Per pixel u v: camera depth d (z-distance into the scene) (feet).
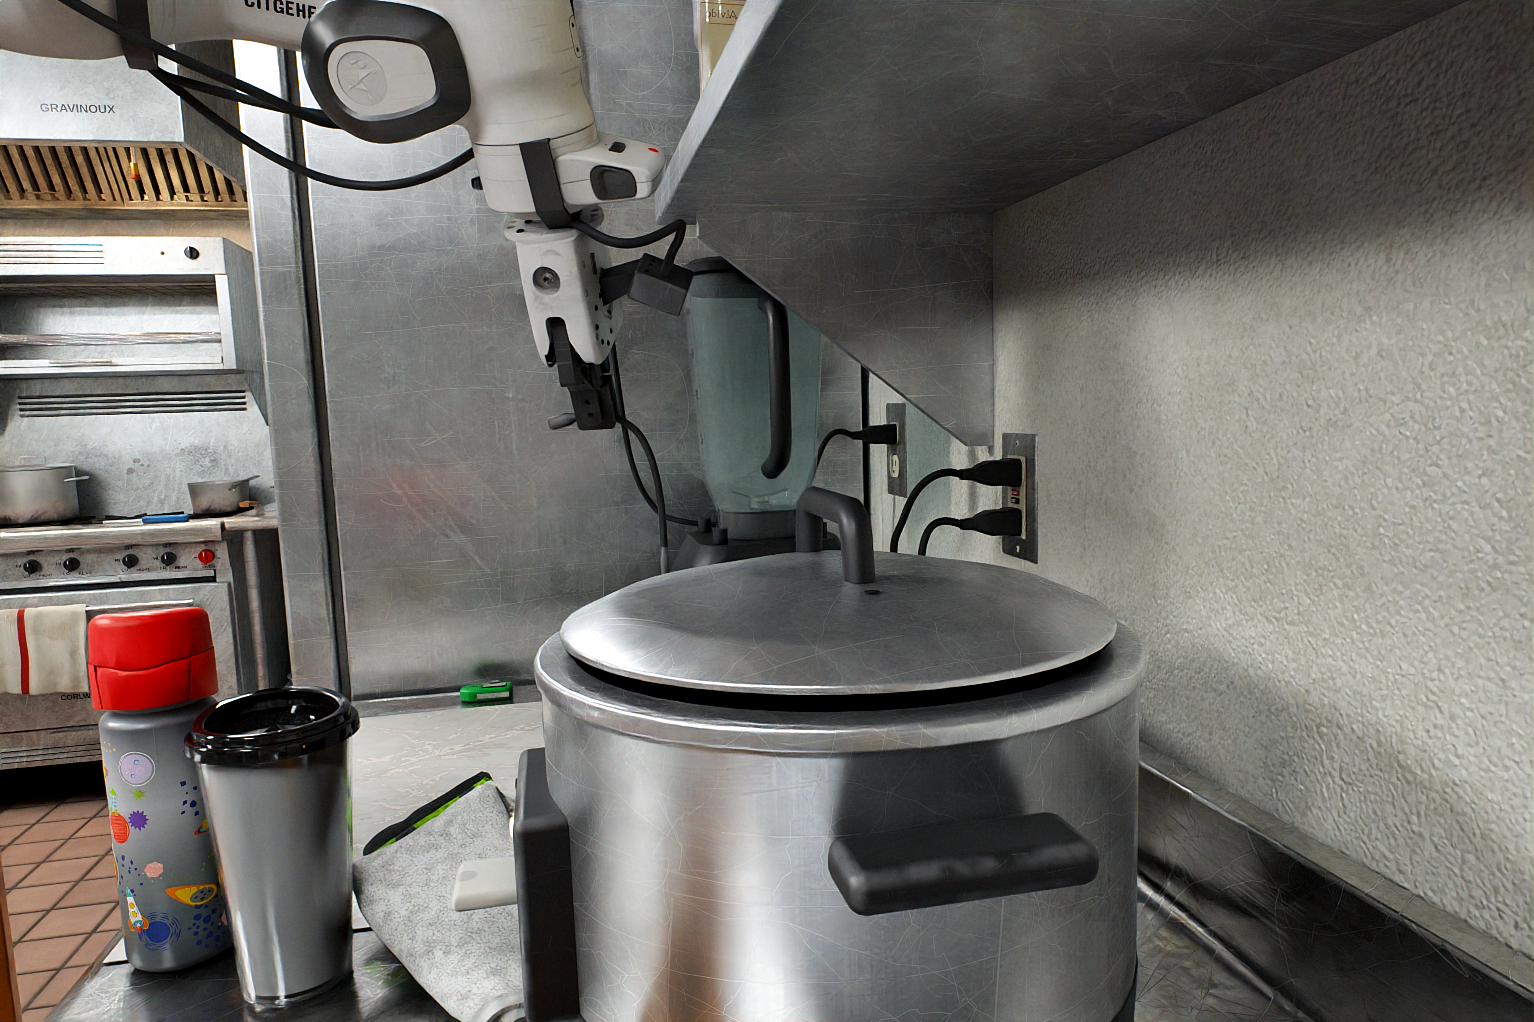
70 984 7.184
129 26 2.169
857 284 2.966
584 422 2.688
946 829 1.277
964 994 1.341
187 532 10.242
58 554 10.154
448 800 2.489
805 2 1.385
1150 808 2.203
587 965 1.532
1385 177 1.617
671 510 4.181
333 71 2.092
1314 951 1.733
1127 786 1.523
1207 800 2.010
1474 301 1.475
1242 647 2.025
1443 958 1.474
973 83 1.767
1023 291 2.865
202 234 12.307
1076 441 2.622
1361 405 1.692
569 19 2.154
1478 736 1.510
